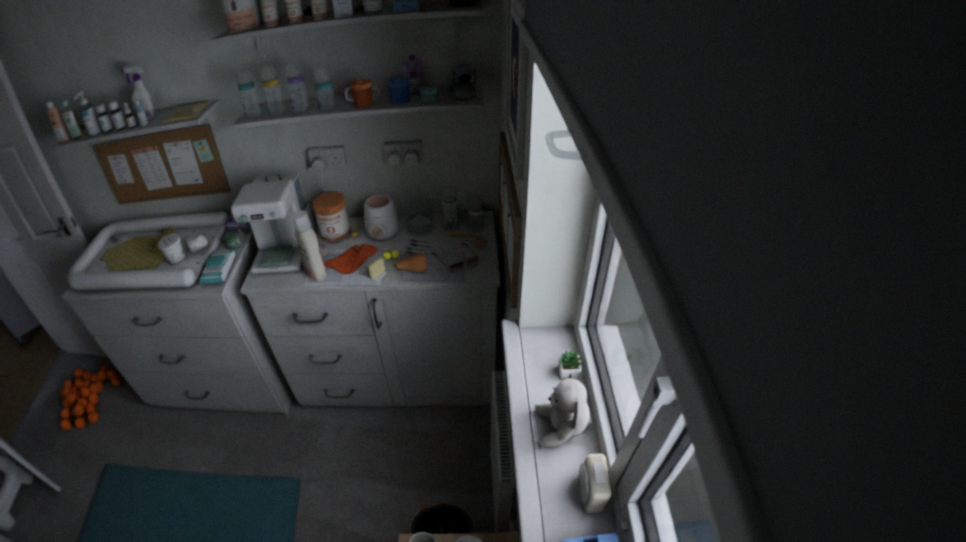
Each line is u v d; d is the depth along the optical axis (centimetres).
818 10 11.9
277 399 209.8
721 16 18.0
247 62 154.2
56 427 202.5
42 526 159.0
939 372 8.5
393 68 161.3
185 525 171.9
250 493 187.4
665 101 25.6
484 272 172.7
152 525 169.4
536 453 105.8
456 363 201.2
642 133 29.8
